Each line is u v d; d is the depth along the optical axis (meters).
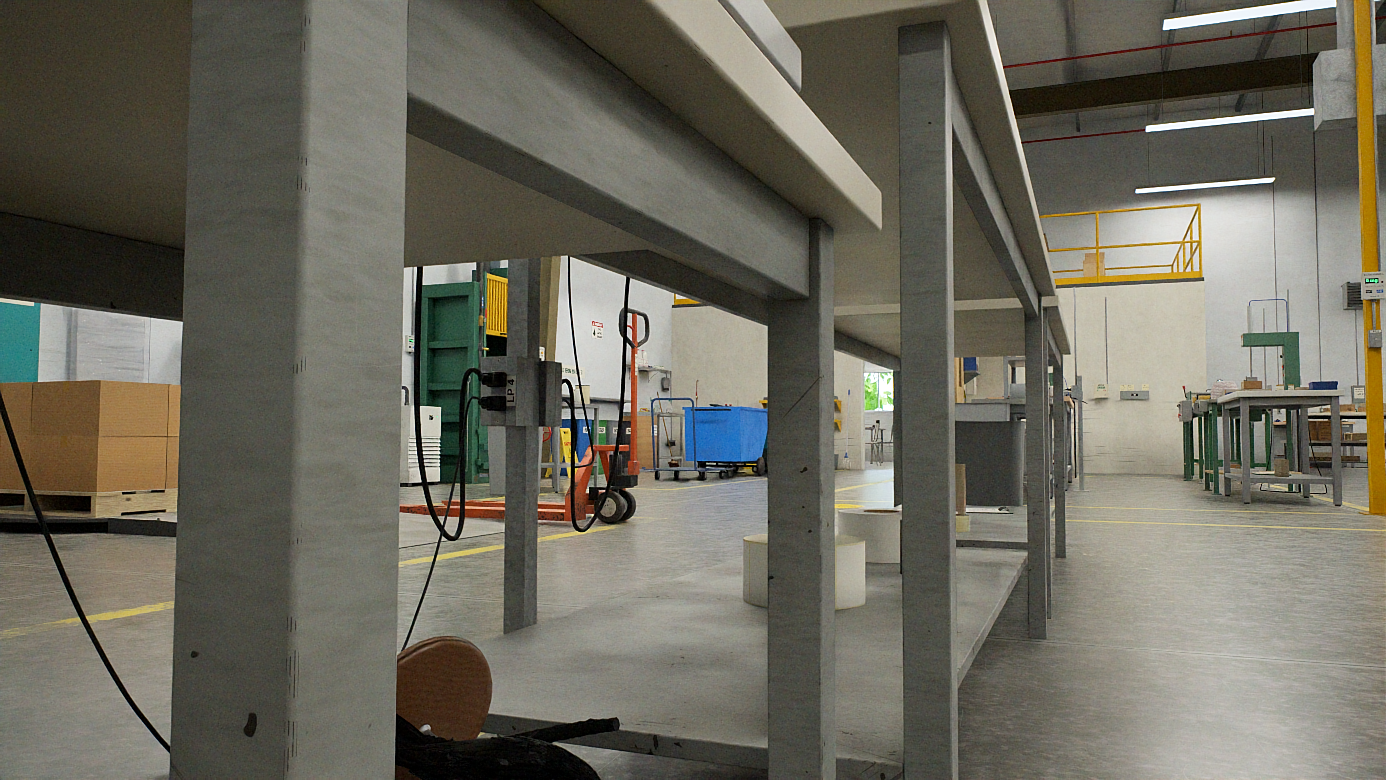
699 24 0.410
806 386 0.708
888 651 1.287
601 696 1.056
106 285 0.776
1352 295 19.206
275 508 0.242
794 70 0.697
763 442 13.647
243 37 0.253
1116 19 16.246
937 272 0.845
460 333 10.815
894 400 4.335
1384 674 2.037
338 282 0.254
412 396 10.897
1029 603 2.399
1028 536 2.407
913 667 0.836
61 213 0.709
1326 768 1.448
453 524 5.274
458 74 0.318
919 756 0.831
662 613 1.562
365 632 0.261
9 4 0.367
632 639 1.358
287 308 0.243
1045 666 2.097
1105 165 21.255
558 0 0.362
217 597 0.247
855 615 1.551
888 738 0.911
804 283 0.697
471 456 10.535
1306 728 1.650
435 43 0.307
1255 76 17.506
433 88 0.306
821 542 0.699
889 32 0.881
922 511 0.840
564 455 12.337
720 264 0.573
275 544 0.241
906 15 0.846
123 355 7.654
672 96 0.463
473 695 0.792
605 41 0.399
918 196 0.854
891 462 21.870
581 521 5.772
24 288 0.716
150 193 0.650
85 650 2.219
